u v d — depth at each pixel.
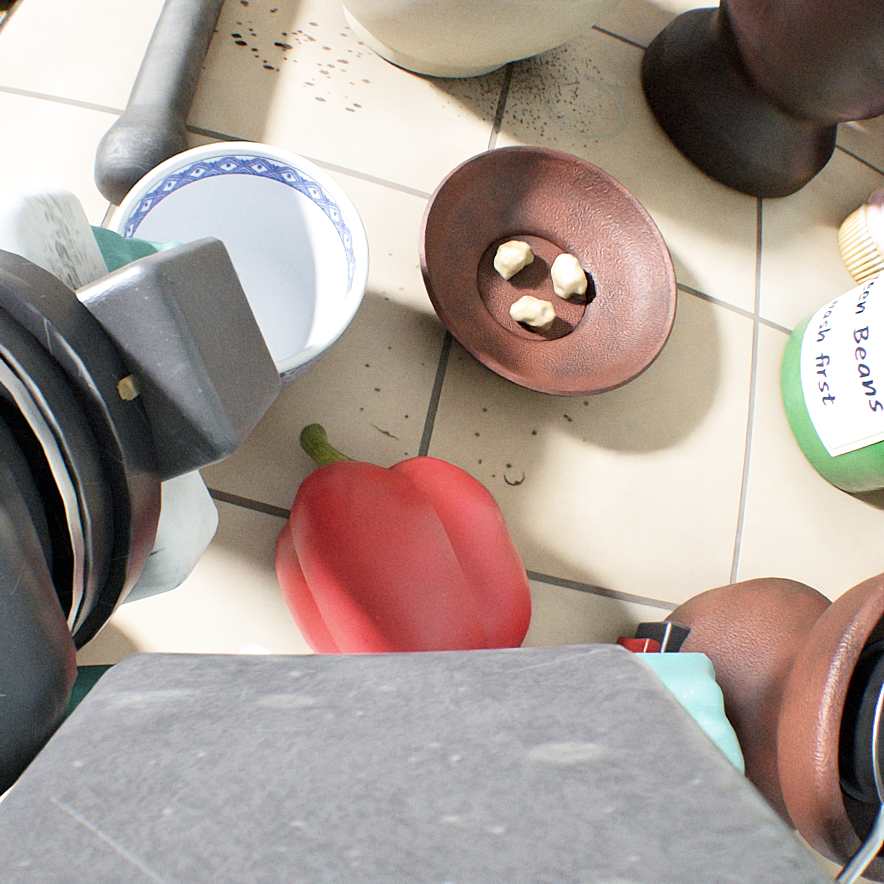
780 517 0.349
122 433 0.101
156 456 0.112
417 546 0.228
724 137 0.358
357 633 0.228
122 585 0.107
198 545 0.135
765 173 0.367
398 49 0.331
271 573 0.286
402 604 0.224
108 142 0.271
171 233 0.272
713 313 0.365
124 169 0.270
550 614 0.310
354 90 0.343
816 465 0.356
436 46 0.304
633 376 0.308
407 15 0.284
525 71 0.371
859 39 0.262
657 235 0.329
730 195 0.387
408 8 0.278
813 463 0.357
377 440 0.308
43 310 0.095
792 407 0.355
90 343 0.101
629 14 0.404
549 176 0.334
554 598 0.312
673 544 0.331
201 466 0.114
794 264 0.389
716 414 0.352
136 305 0.104
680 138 0.376
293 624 0.284
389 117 0.344
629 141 0.378
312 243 0.282
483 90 0.361
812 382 0.339
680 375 0.351
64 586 0.098
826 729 0.194
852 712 0.214
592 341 0.329
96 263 0.128
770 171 0.365
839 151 0.426
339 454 0.271
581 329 0.333
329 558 0.225
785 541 0.347
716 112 0.353
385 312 0.321
